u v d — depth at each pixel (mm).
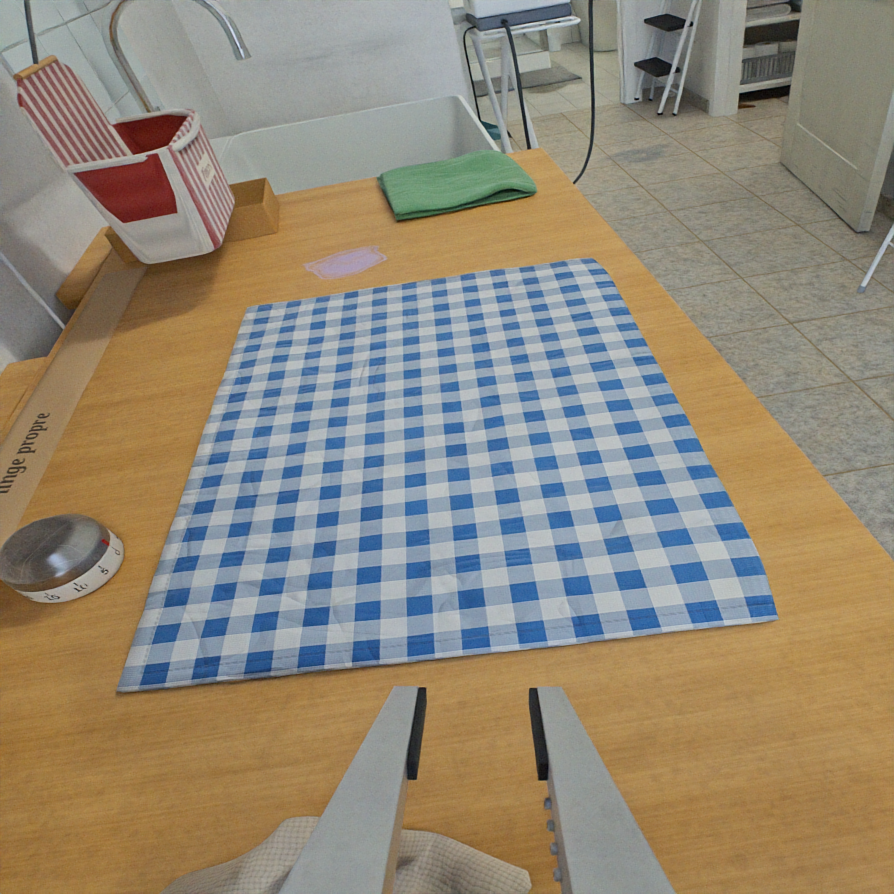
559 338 606
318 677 383
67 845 330
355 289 745
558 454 490
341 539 458
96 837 331
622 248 730
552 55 5158
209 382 641
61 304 872
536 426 517
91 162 633
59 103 664
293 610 415
